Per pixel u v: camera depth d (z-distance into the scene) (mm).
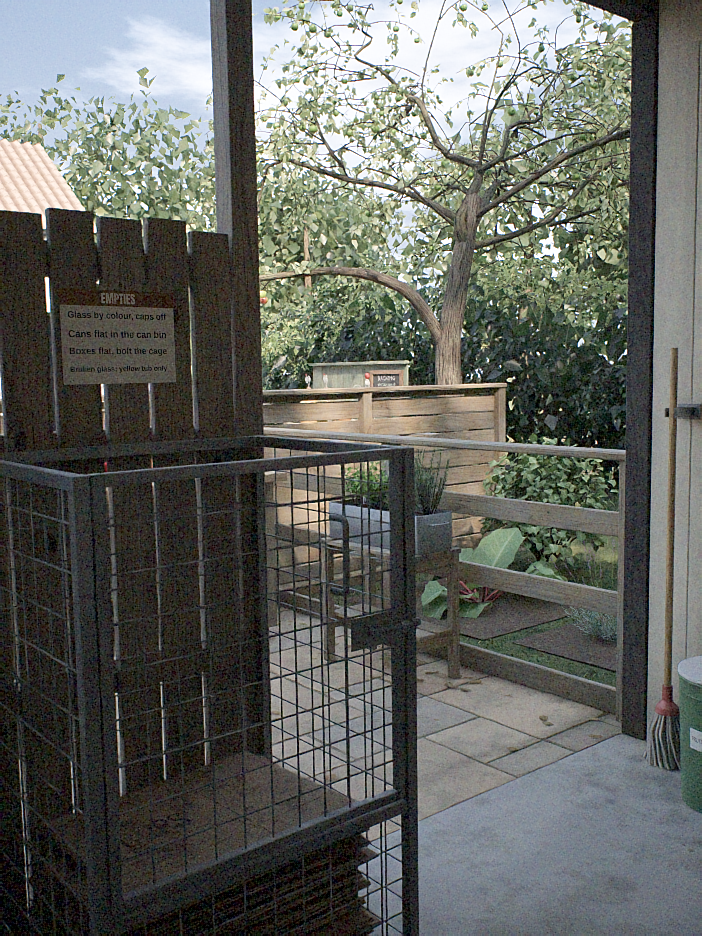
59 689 1890
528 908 2249
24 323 1791
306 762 3117
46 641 1866
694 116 2914
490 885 2352
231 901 1621
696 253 2946
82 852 1675
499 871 2417
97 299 1876
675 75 2952
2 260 1757
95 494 1337
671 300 3027
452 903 2275
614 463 9194
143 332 1945
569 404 8686
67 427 1861
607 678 4086
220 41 2039
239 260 2080
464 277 7583
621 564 3349
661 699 3179
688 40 2909
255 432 2140
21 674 1807
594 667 4239
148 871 1607
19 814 1855
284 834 1607
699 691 2665
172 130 25527
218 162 2085
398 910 2249
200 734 2110
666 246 3025
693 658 2860
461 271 7569
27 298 1792
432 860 2476
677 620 3106
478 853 2508
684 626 3087
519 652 4482
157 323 1964
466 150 7941
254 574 2146
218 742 2142
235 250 2072
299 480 4941
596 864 2443
